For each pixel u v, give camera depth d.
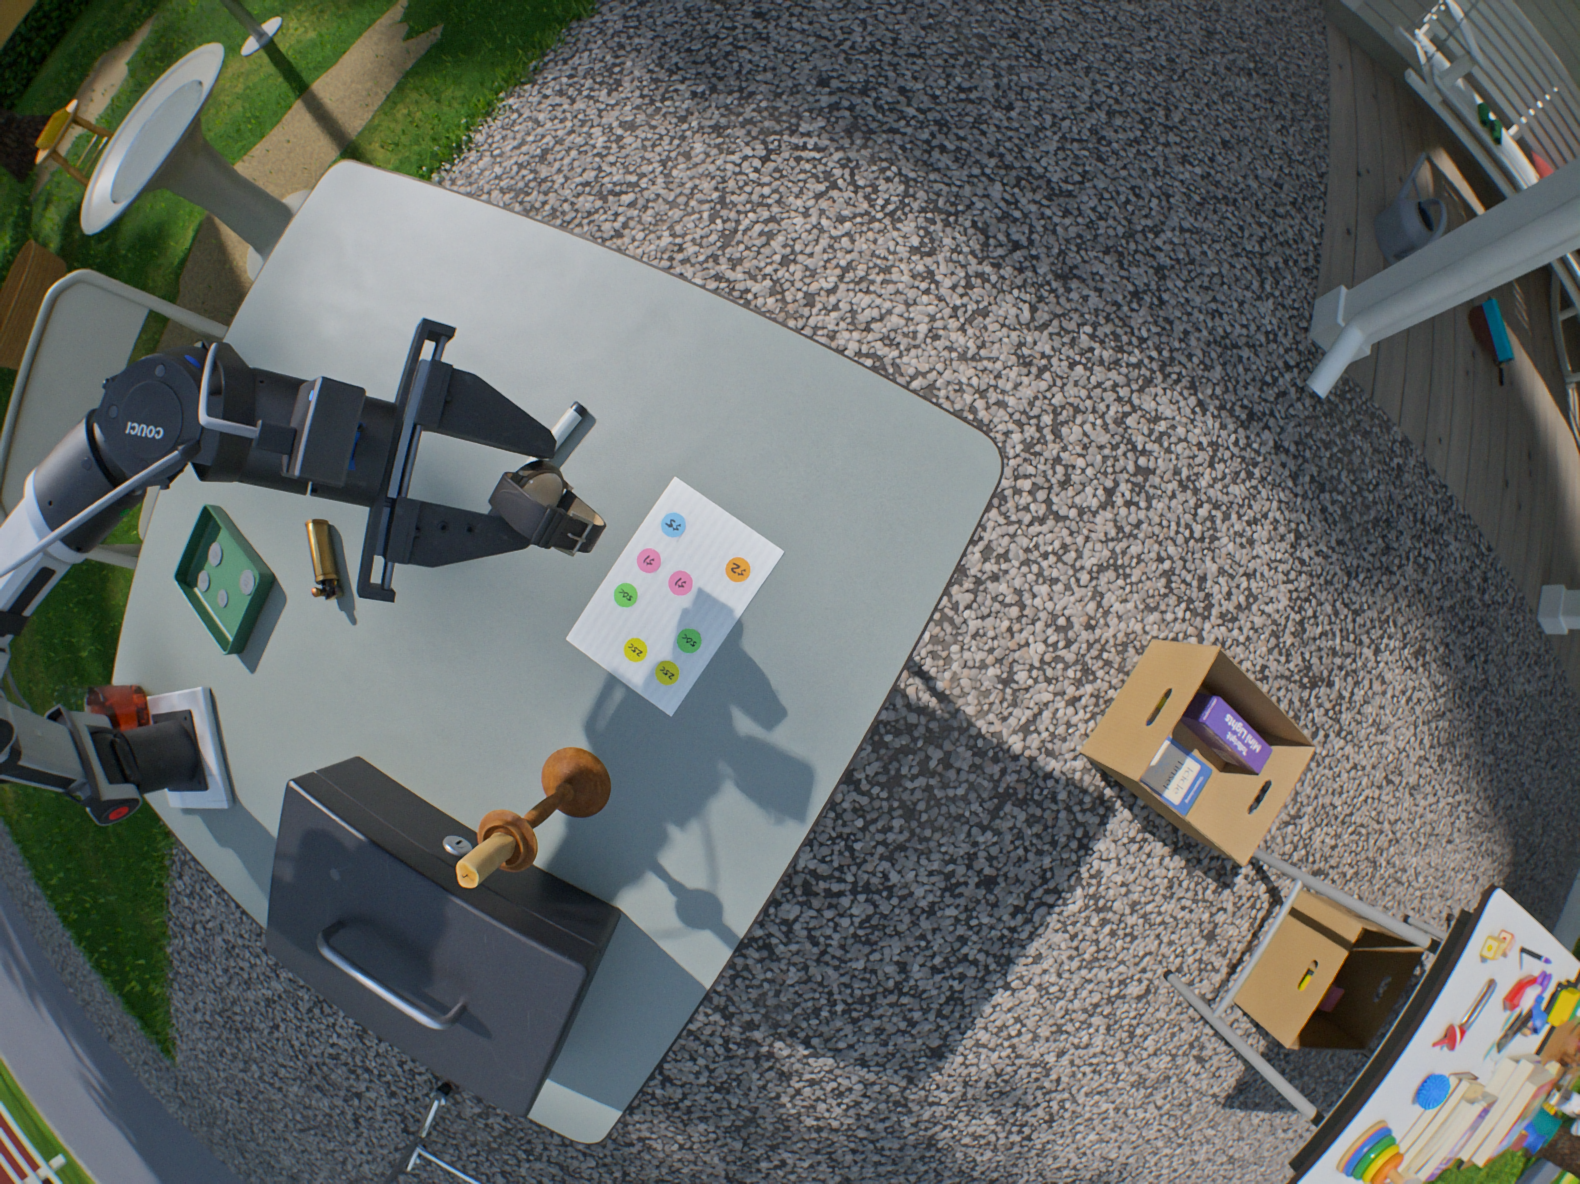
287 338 0.486
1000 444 1.199
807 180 1.219
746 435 0.482
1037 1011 1.156
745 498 0.481
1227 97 1.243
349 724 0.473
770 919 1.165
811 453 0.482
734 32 1.238
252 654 0.475
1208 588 1.190
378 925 0.368
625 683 0.475
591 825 0.471
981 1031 1.154
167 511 0.479
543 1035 0.366
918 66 1.234
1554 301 1.199
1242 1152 1.125
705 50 1.235
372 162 1.225
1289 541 1.195
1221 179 1.229
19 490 0.459
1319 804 1.172
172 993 1.131
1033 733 1.179
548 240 0.488
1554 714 1.177
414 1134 1.129
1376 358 1.220
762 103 1.226
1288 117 1.245
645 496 0.480
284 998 1.143
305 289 0.488
